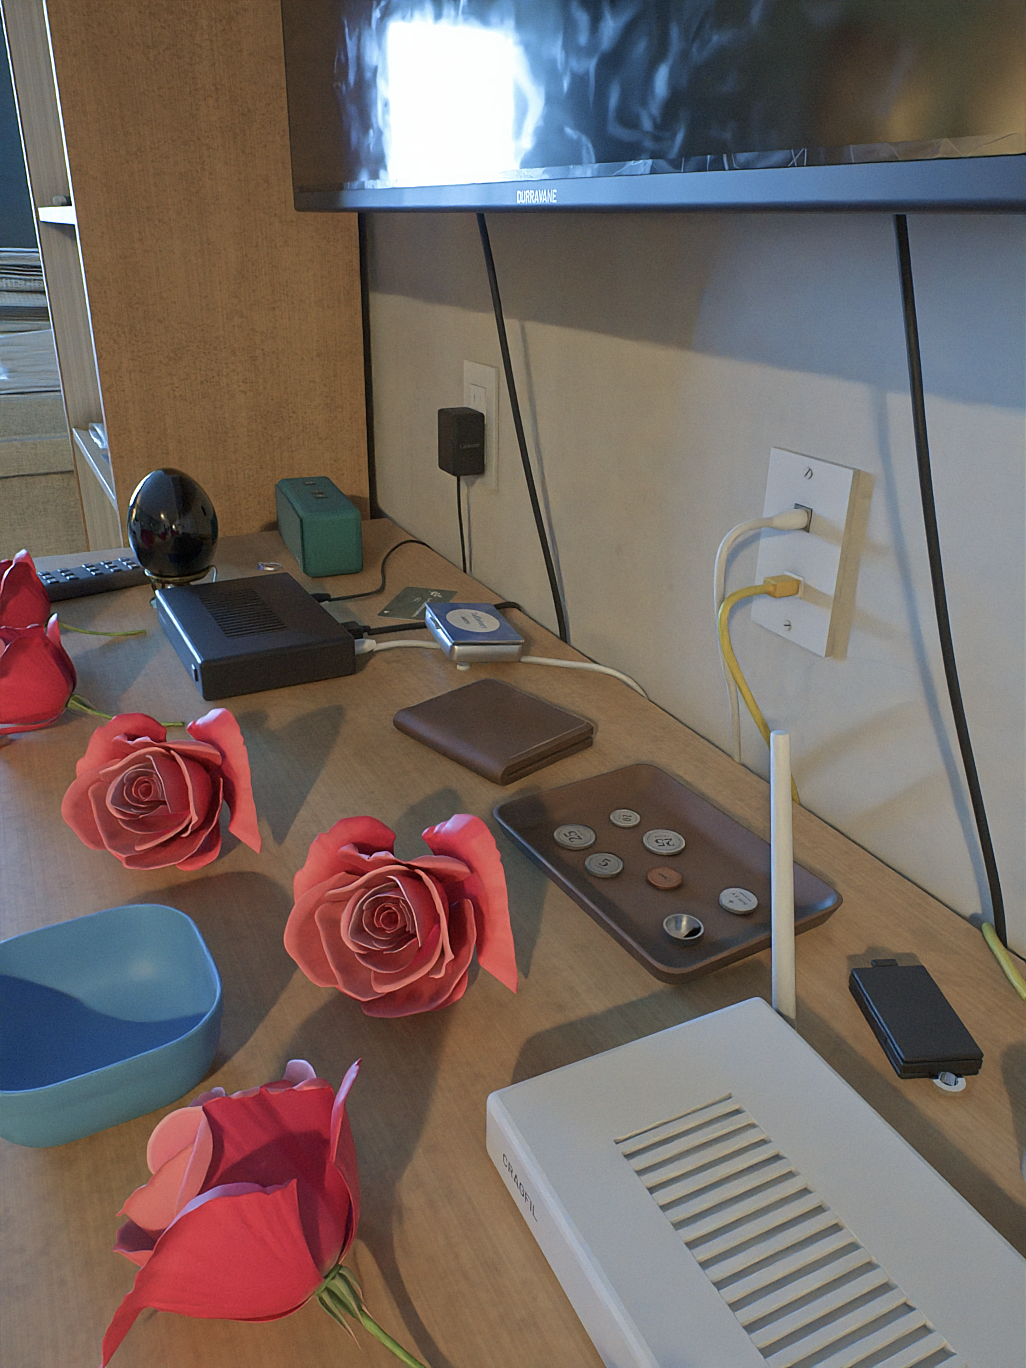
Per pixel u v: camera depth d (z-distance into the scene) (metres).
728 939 0.514
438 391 1.085
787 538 0.631
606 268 0.766
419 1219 0.371
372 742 0.708
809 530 0.612
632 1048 0.403
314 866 0.477
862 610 0.592
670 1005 0.474
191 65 1.027
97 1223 0.367
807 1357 0.298
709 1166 0.358
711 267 0.659
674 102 0.442
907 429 0.541
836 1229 0.336
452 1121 0.411
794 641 0.641
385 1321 0.336
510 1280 0.350
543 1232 0.349
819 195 0.380
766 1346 0.301
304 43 0.846
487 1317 0.338
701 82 0.424
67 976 0.457
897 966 0.482
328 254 1.154
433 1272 0.352
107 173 1.029
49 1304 0.340
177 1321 0.335
